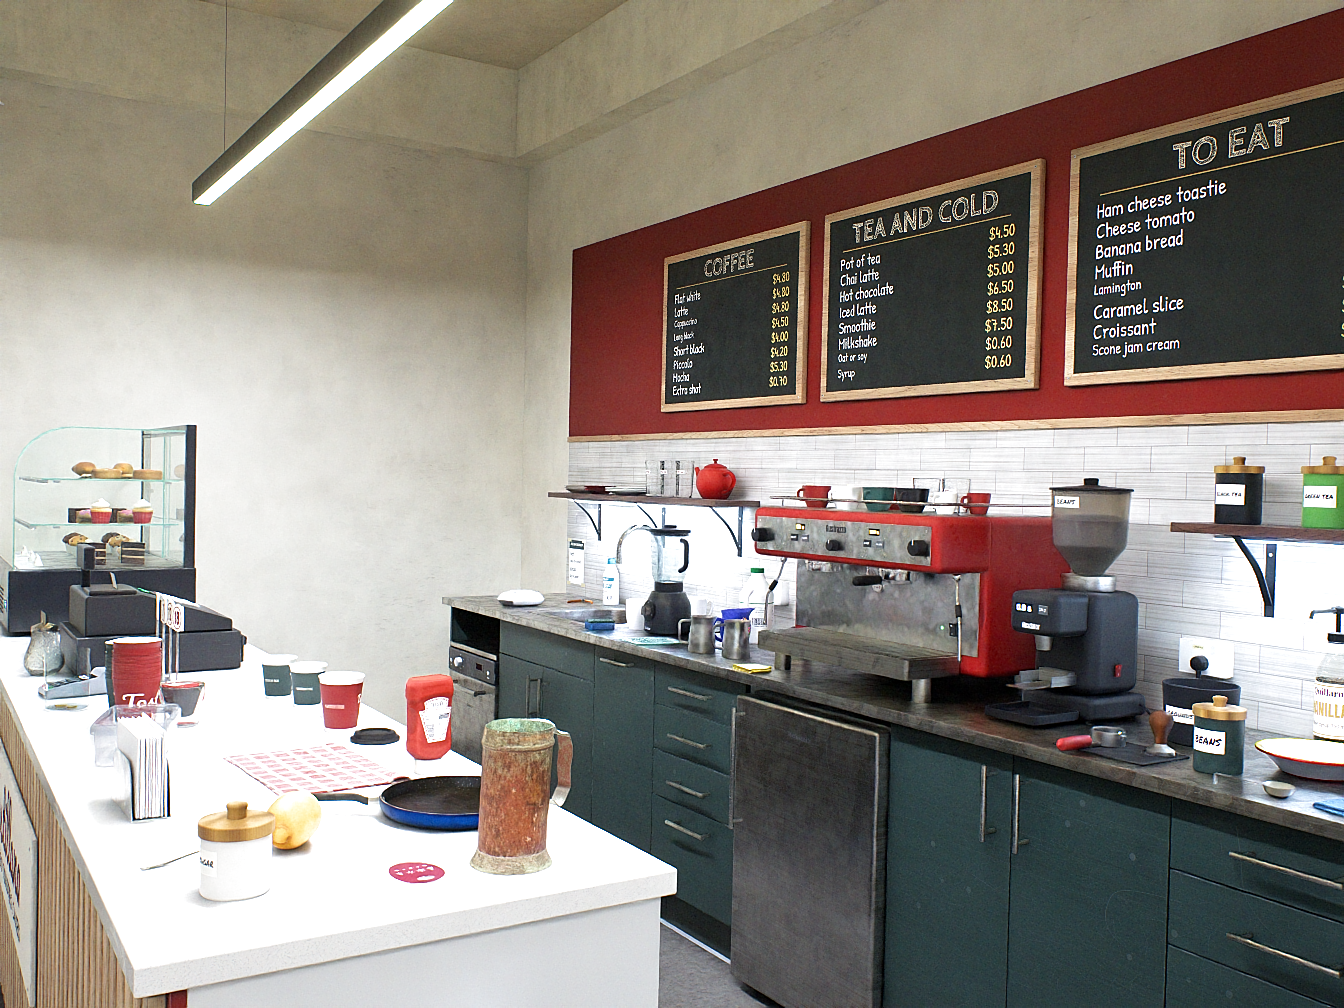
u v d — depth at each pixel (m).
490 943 1.485
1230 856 2.152
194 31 5.031
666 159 4.935
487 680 4.941
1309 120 2.637
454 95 5.649
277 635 5.426
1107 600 2.792
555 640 4.467
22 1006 2.570
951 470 3.565
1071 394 3.197
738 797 3.418
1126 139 3.032
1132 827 2.373
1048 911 2.545
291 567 5.451
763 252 4.306
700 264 4.645
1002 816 2.653
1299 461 2.678
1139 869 2.359
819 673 3.422
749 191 4.449
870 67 3.897
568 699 4.376
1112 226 3.064
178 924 1.379
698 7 4.493
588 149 5.498
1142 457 3.017
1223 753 2.298
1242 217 2.767
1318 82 2.645
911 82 3.738
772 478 4.297
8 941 2.885
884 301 3.773
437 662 5.837
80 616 3.036
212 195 4.113
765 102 4.371
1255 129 2.742
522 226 6.007
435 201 5.762
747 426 4.420
